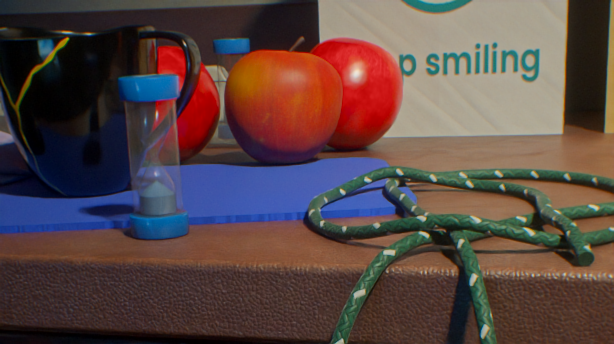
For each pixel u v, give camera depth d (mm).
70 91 501
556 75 706
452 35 712
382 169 514
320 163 614
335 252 412
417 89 727
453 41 713
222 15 890
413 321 390
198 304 413
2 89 518
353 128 660
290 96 583
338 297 396
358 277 391
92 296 425
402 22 718
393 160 636
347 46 656
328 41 666
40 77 500
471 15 706
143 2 926
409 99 731
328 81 593
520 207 481
